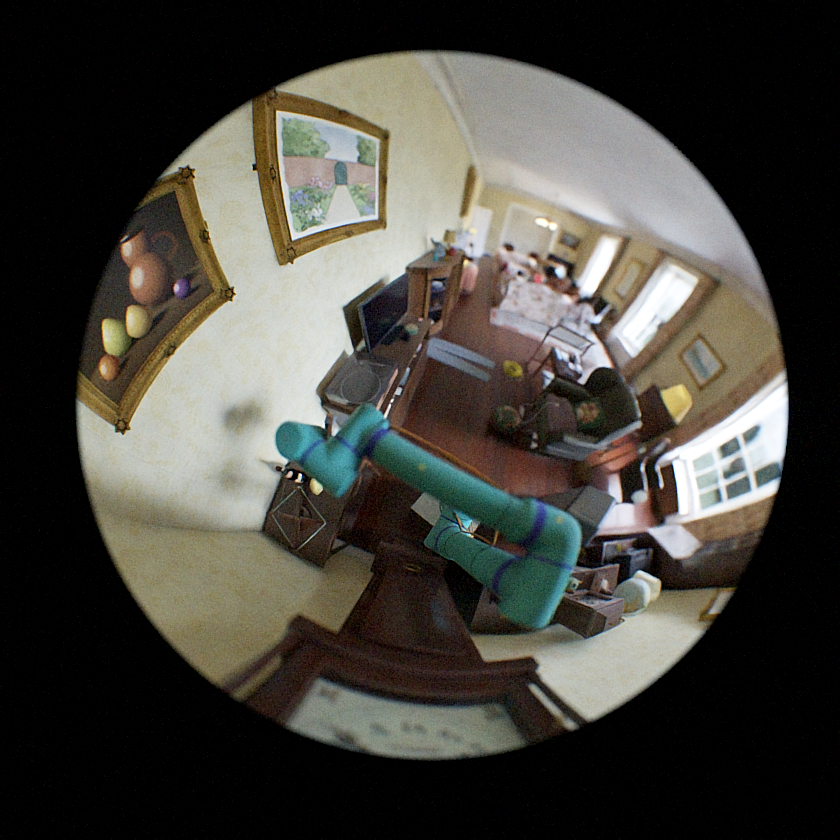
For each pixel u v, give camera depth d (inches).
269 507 30.16
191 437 12.13
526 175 86.40
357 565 36.72
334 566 30.59
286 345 28.70
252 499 24.95
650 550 20.91
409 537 53.38
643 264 78.60
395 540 45.35
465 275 134.85
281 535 26.76
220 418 17.42
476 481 14.45
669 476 54.12
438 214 73.60
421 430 75.61
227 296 12.35
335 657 3.50
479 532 55.98
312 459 14.27
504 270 169.18
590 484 67.22
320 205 18.00
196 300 8.56
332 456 14.97
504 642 13.37
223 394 17.45
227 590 6.42
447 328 115.15
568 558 8.94
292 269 22.20
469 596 24.24
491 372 97.69
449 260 77.43
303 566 23.79
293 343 30.39
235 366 18.70
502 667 3.92
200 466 13.54
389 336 61.92
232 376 18.55
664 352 73.96
